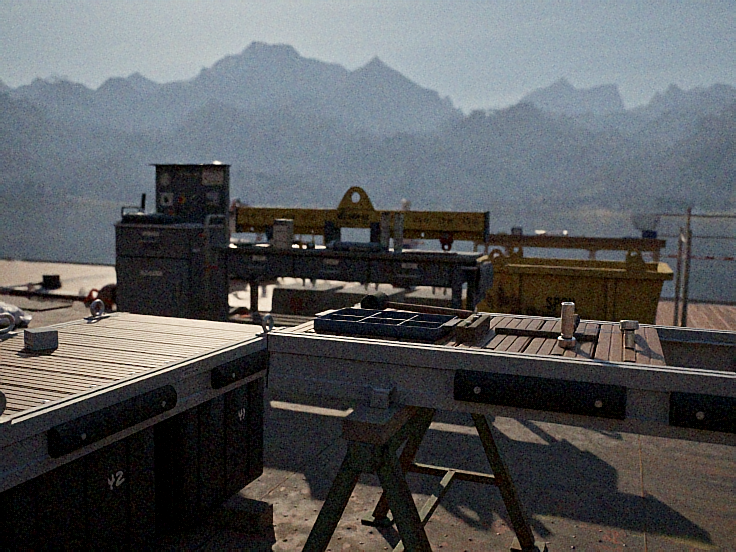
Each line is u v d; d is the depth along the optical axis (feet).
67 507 5.281
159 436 6.744
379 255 12.786
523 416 4.670
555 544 7.135
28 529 4.936
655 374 4.352
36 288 26.914
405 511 4.644
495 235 20.664
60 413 4.877
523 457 9.658
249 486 8.445
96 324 8.279
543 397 4.505
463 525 7.522
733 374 4.289
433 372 4.895
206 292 14.728
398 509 4.661
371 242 13.956
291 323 13.989
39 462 4.722
